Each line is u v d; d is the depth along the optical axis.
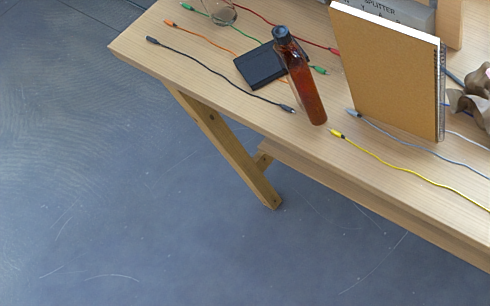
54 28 2.206
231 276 1.720
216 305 1.678
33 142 1.956
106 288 1.705
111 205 1.838
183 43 1.021
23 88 2.068
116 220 1.812
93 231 1.794
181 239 1.779
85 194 1.858
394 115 0.893
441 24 0.965
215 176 1.885
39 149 1.942
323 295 1.689
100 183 1.877
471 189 0.875
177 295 1.693
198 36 1.029
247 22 1.044
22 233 1.793
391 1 0.945
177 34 1.031
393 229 1.789
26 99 2.044
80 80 2.083
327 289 1.698
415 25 0.948
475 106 0.855
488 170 0.891
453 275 1.715
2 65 2.120
